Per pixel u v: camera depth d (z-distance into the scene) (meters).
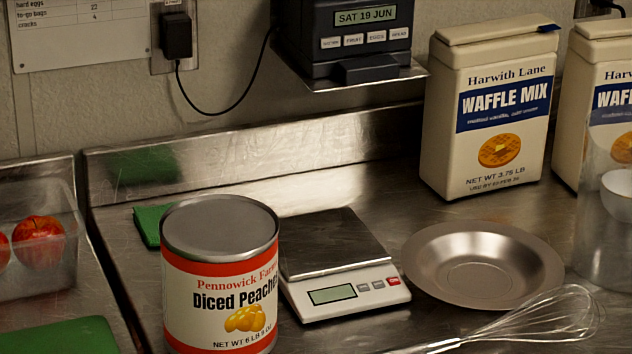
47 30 1.775
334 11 1.772
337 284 1.694
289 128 1.987
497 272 1.776
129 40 1.831
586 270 1.792
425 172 1.998
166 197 1.953
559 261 1.750
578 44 1.908
